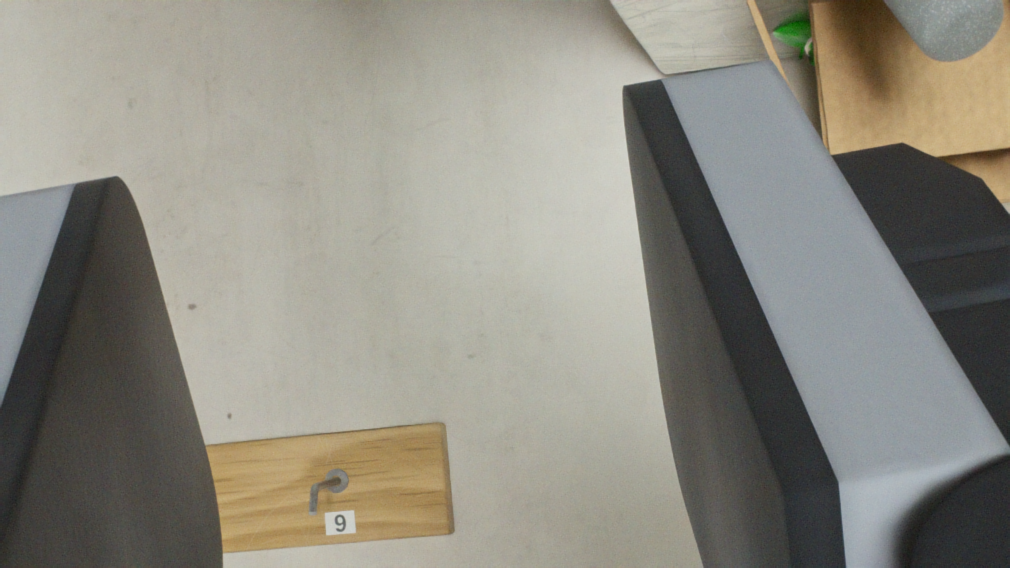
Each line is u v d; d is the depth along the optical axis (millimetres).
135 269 84
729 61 1255
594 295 1300
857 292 62
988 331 66
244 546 1330
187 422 90
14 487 59
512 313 1313
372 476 1312
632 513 1282
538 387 1304
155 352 85
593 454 1292
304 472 1324
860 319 60
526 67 1325
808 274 63
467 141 1331
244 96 1373
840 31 910
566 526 1292
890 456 53
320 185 1354
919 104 914
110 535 70
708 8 1109
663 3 1088
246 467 1334
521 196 1318
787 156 72
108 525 70
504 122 1325
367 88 1351
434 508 1299
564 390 1300
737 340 60
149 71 1393
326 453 1321
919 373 57
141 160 1389
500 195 1322
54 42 1413
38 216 79
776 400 56
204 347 1365
